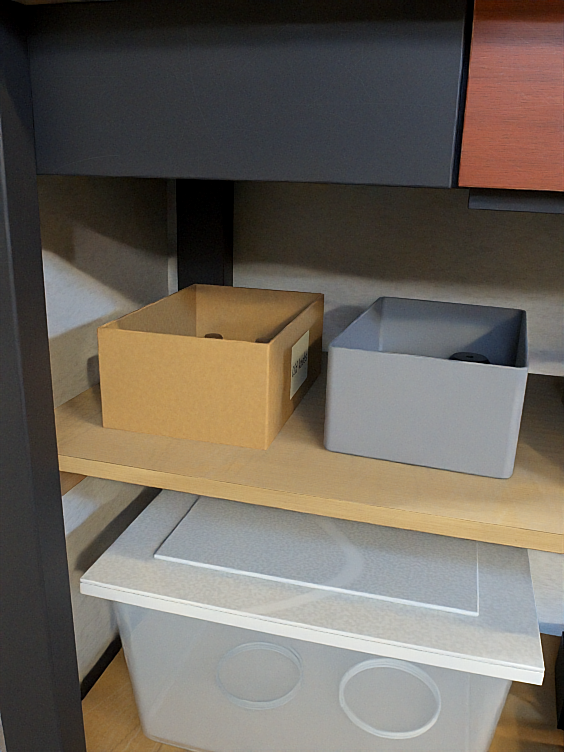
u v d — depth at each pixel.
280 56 0.398
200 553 0.641
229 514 0.713
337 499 0.476
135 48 0.421
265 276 0.894
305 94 0.401
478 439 0.505
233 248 0.896
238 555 0.640
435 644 0.534
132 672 0.783
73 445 0.551
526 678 0.514
